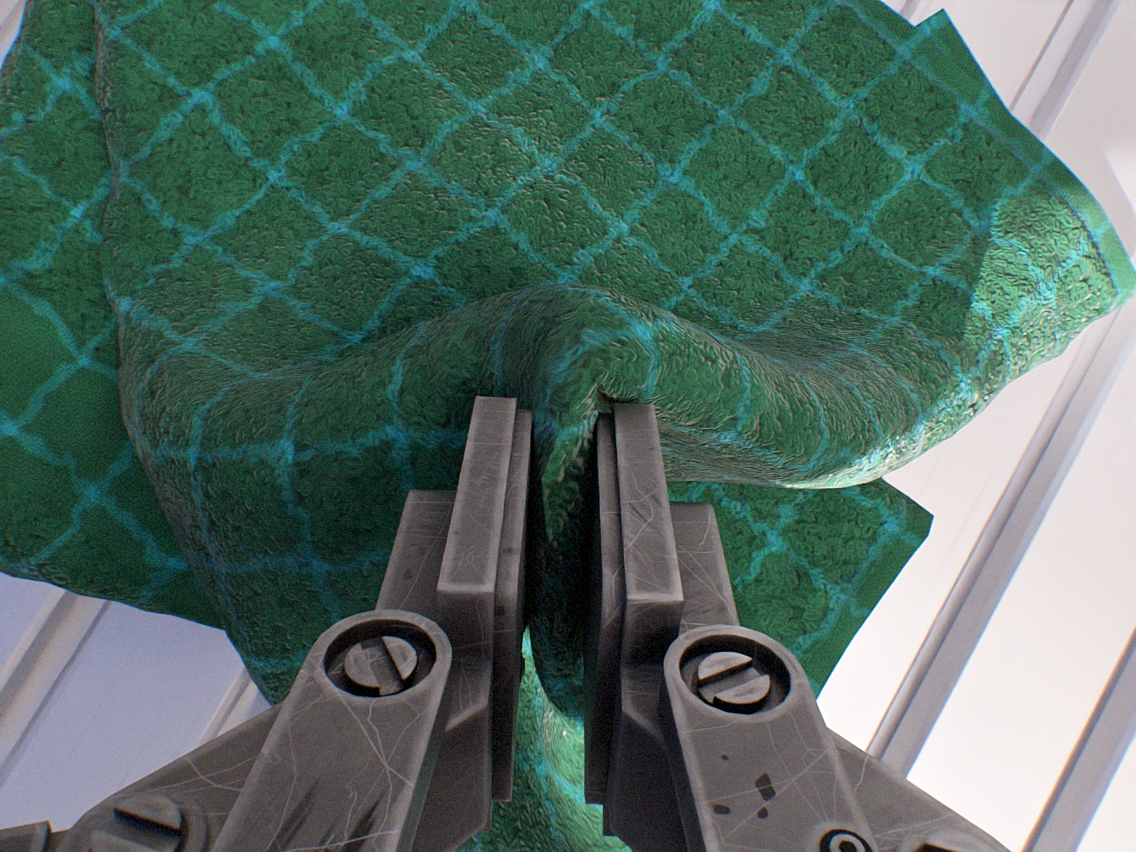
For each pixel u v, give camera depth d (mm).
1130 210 215
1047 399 210
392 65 188
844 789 69
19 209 176
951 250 199
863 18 205
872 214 202
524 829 147
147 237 175
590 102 199
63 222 180
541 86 198
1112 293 205
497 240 179
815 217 200
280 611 154
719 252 196
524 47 199
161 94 175
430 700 75
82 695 189
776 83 202
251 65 180
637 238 192
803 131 202
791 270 198
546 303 122
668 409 125
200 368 159
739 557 190
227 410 147
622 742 84
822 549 194
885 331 185
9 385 170
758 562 191
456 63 194
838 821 67
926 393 174
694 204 198
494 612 86
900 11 224
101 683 190
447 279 175
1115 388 212
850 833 66
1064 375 211
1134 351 213
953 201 203
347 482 139
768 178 200
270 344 166
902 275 197
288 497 143
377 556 145
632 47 203
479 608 84
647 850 87
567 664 122
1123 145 216
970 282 195
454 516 93
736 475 158
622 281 187
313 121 184
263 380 154
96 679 190
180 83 175
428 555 100
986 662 205
